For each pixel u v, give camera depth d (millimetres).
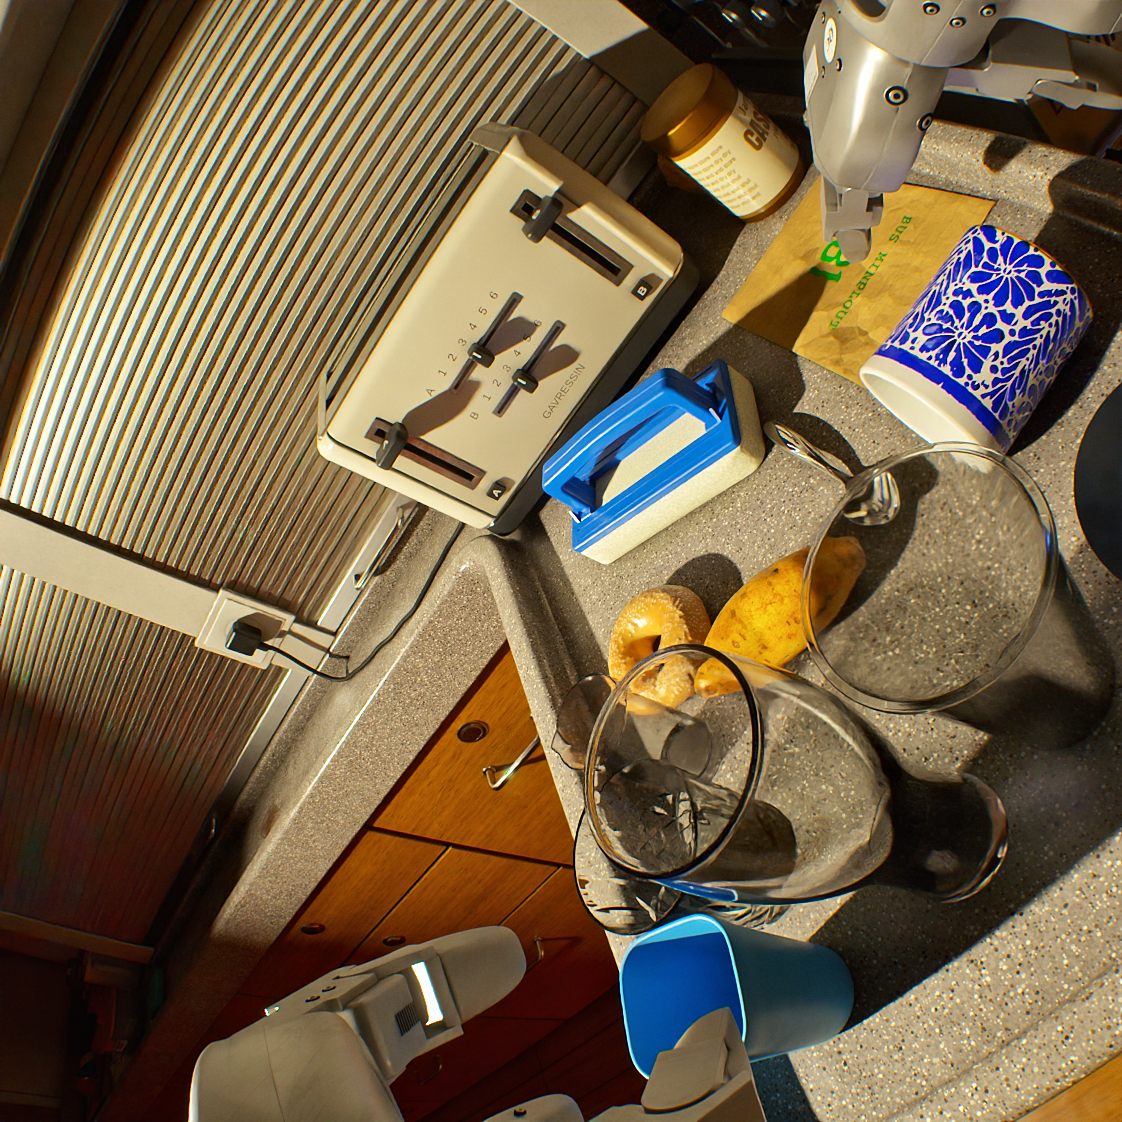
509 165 508
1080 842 257
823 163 270
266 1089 98
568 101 670
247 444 795
